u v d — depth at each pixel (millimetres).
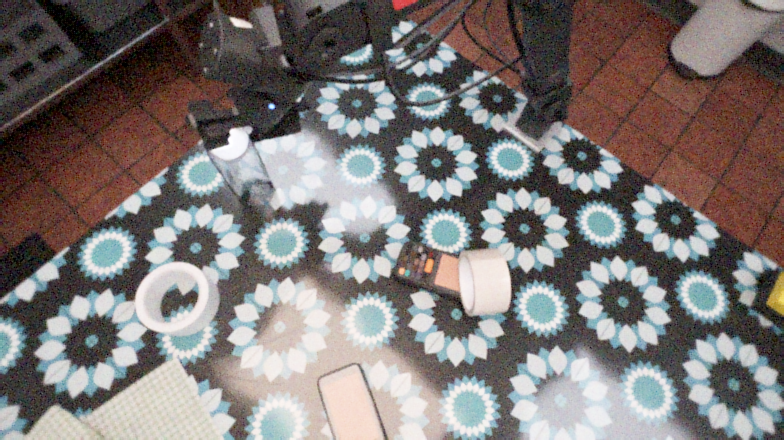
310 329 645
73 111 1592
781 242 1528
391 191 740
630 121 1700
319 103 802
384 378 624
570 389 631
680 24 1907
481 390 624
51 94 1285
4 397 591
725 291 700
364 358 633
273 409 602
